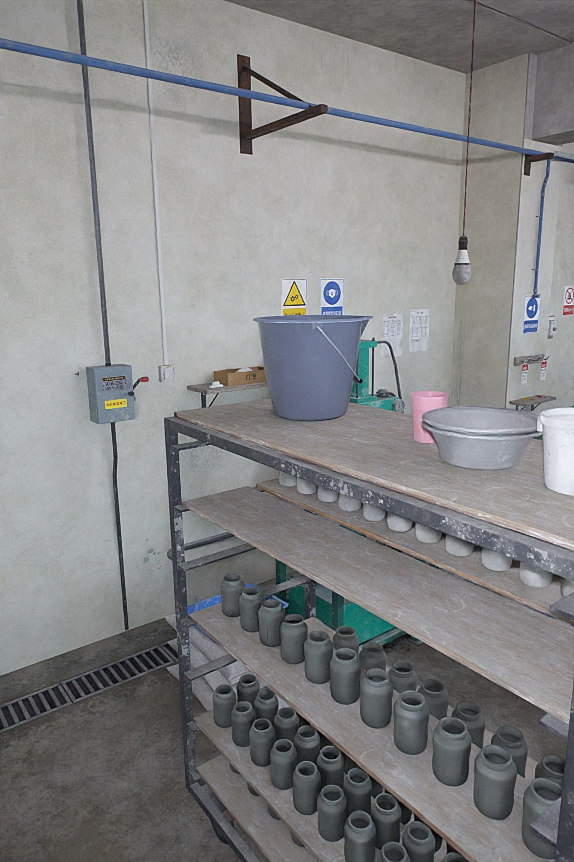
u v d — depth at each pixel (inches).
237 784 78.71
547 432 41.82
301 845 69.33
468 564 55.44
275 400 66.48
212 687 102.99
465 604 48.50
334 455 52.17
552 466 41.84
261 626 69.03
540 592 50.20
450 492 42.37
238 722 73.66
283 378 64.20
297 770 64.85
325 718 57.75
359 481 47.00
